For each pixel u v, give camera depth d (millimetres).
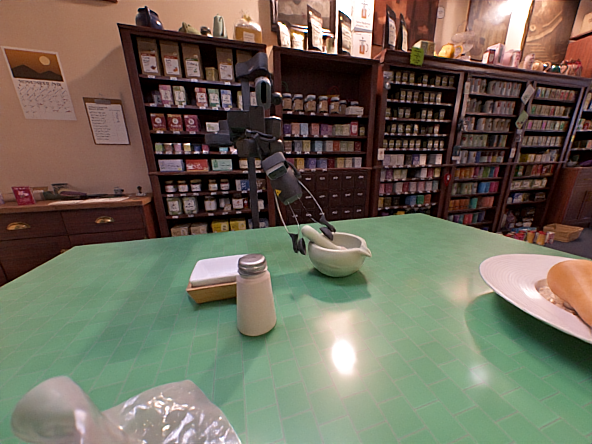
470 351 291
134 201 1517
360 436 203
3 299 415
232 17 1792
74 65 1597
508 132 2595
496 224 2960
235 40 1582
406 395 238
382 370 266
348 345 302
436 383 250
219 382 254
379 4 2060
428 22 2240
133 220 1571
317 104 2056
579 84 2684
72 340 317
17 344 312
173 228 1838
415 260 552
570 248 2601
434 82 2163
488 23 2441
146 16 1422
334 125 2025
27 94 1565
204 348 300
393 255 582
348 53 1890
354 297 406
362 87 2162
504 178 2743
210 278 381
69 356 291
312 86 2080
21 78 1537
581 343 303
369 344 303
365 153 2146
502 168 2781
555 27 2722
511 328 330
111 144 1757
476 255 577
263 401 233
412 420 216
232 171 1792
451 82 2218
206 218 2103
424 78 2122
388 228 809
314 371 266
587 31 2717
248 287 298
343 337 316
